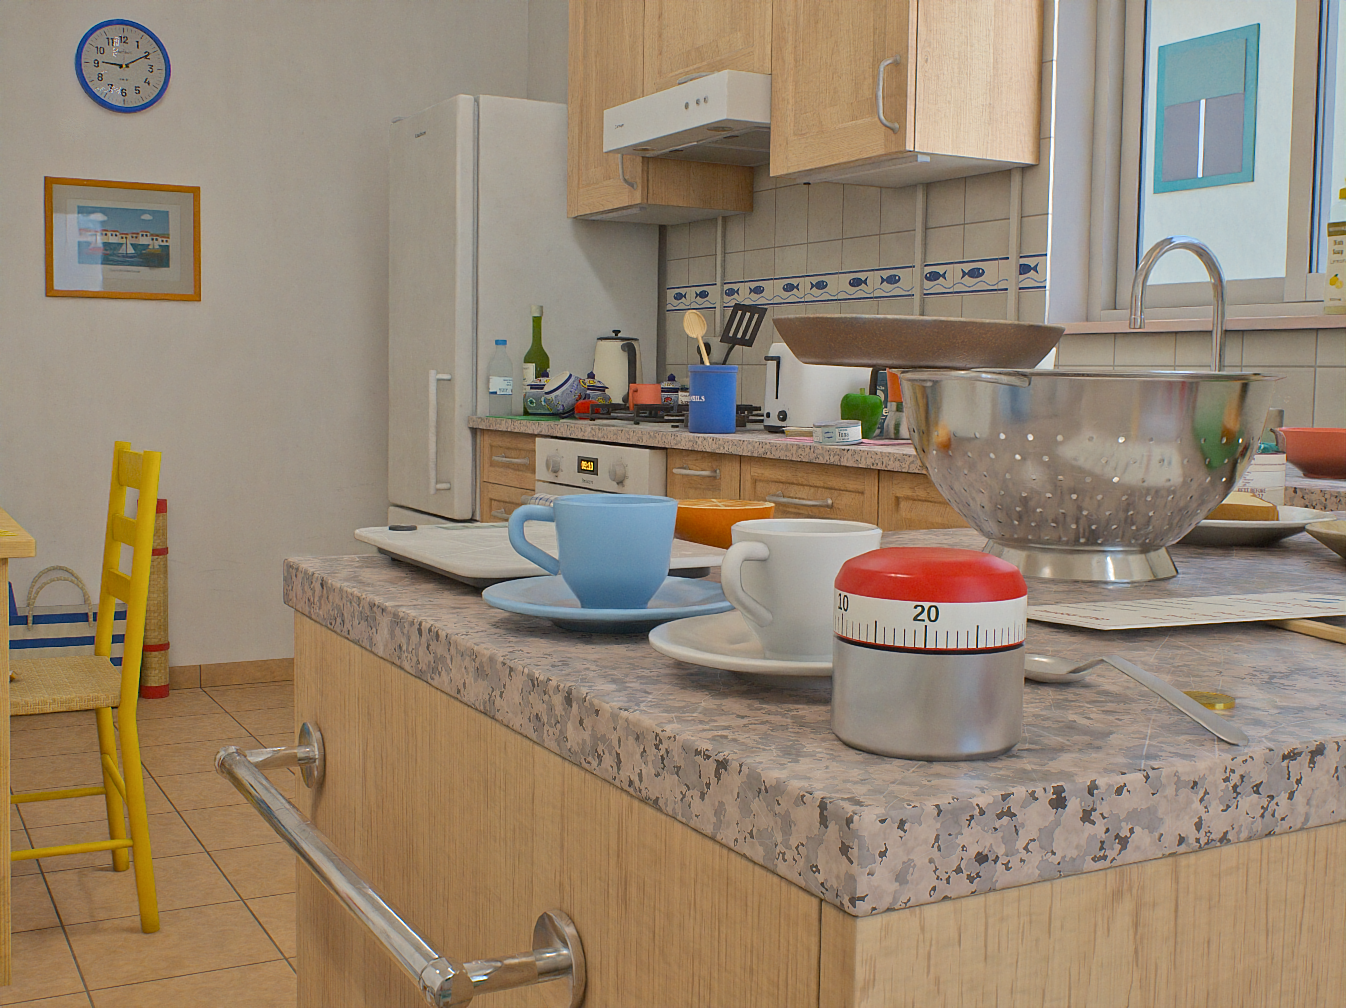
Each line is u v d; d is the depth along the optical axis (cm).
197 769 387.6
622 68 387.5
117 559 302.9
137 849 272.0
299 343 494.8
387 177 504.7
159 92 464.4
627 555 69.1
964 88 290.3
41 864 311.0
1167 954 47.6
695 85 332.4
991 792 43.5
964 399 87.5
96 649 302.5
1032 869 44.3
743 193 393.9
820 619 57.7
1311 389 245.8
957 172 314.4
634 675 59.6
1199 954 48.3
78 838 328.8
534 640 67.1
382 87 501.5
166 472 477.7
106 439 468.3
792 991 44.5
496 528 97.6
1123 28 299.3
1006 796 43.6
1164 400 83.4
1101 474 85.0
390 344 459.5
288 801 77.3
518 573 78.7
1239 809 48.4
